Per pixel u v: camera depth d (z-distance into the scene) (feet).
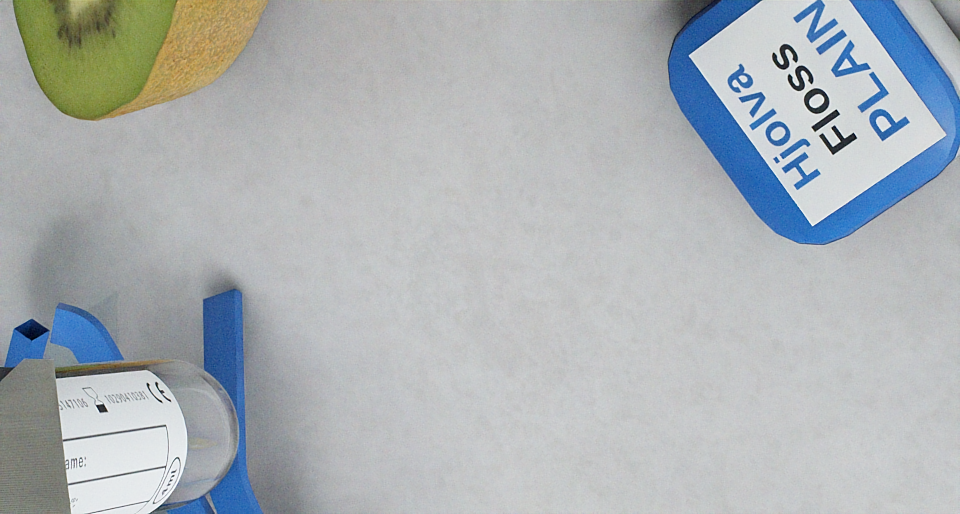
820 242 1.426
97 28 1.534
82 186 1.735
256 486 1.751
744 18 1.398
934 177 1.389
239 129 1.659
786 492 1.562
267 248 1.680
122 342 1.763
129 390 0.649
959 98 1.367
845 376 1.517
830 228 1.417
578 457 1.623
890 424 1.514
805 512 1.560
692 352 1.560
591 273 1.574
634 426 1.596
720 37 1.408
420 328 1.645
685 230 1.534
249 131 1.656
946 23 1.416
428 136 1.595
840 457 1.537
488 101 1.567
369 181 1.626
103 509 0.633
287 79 1.629
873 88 1.377
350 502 1.718
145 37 1.500
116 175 1.718
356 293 1.659
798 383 1.533
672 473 1.595
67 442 0.603
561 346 1.601
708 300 1.543
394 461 1.690
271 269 1.684
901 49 1.364
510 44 1.547
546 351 1.608
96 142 1.717
